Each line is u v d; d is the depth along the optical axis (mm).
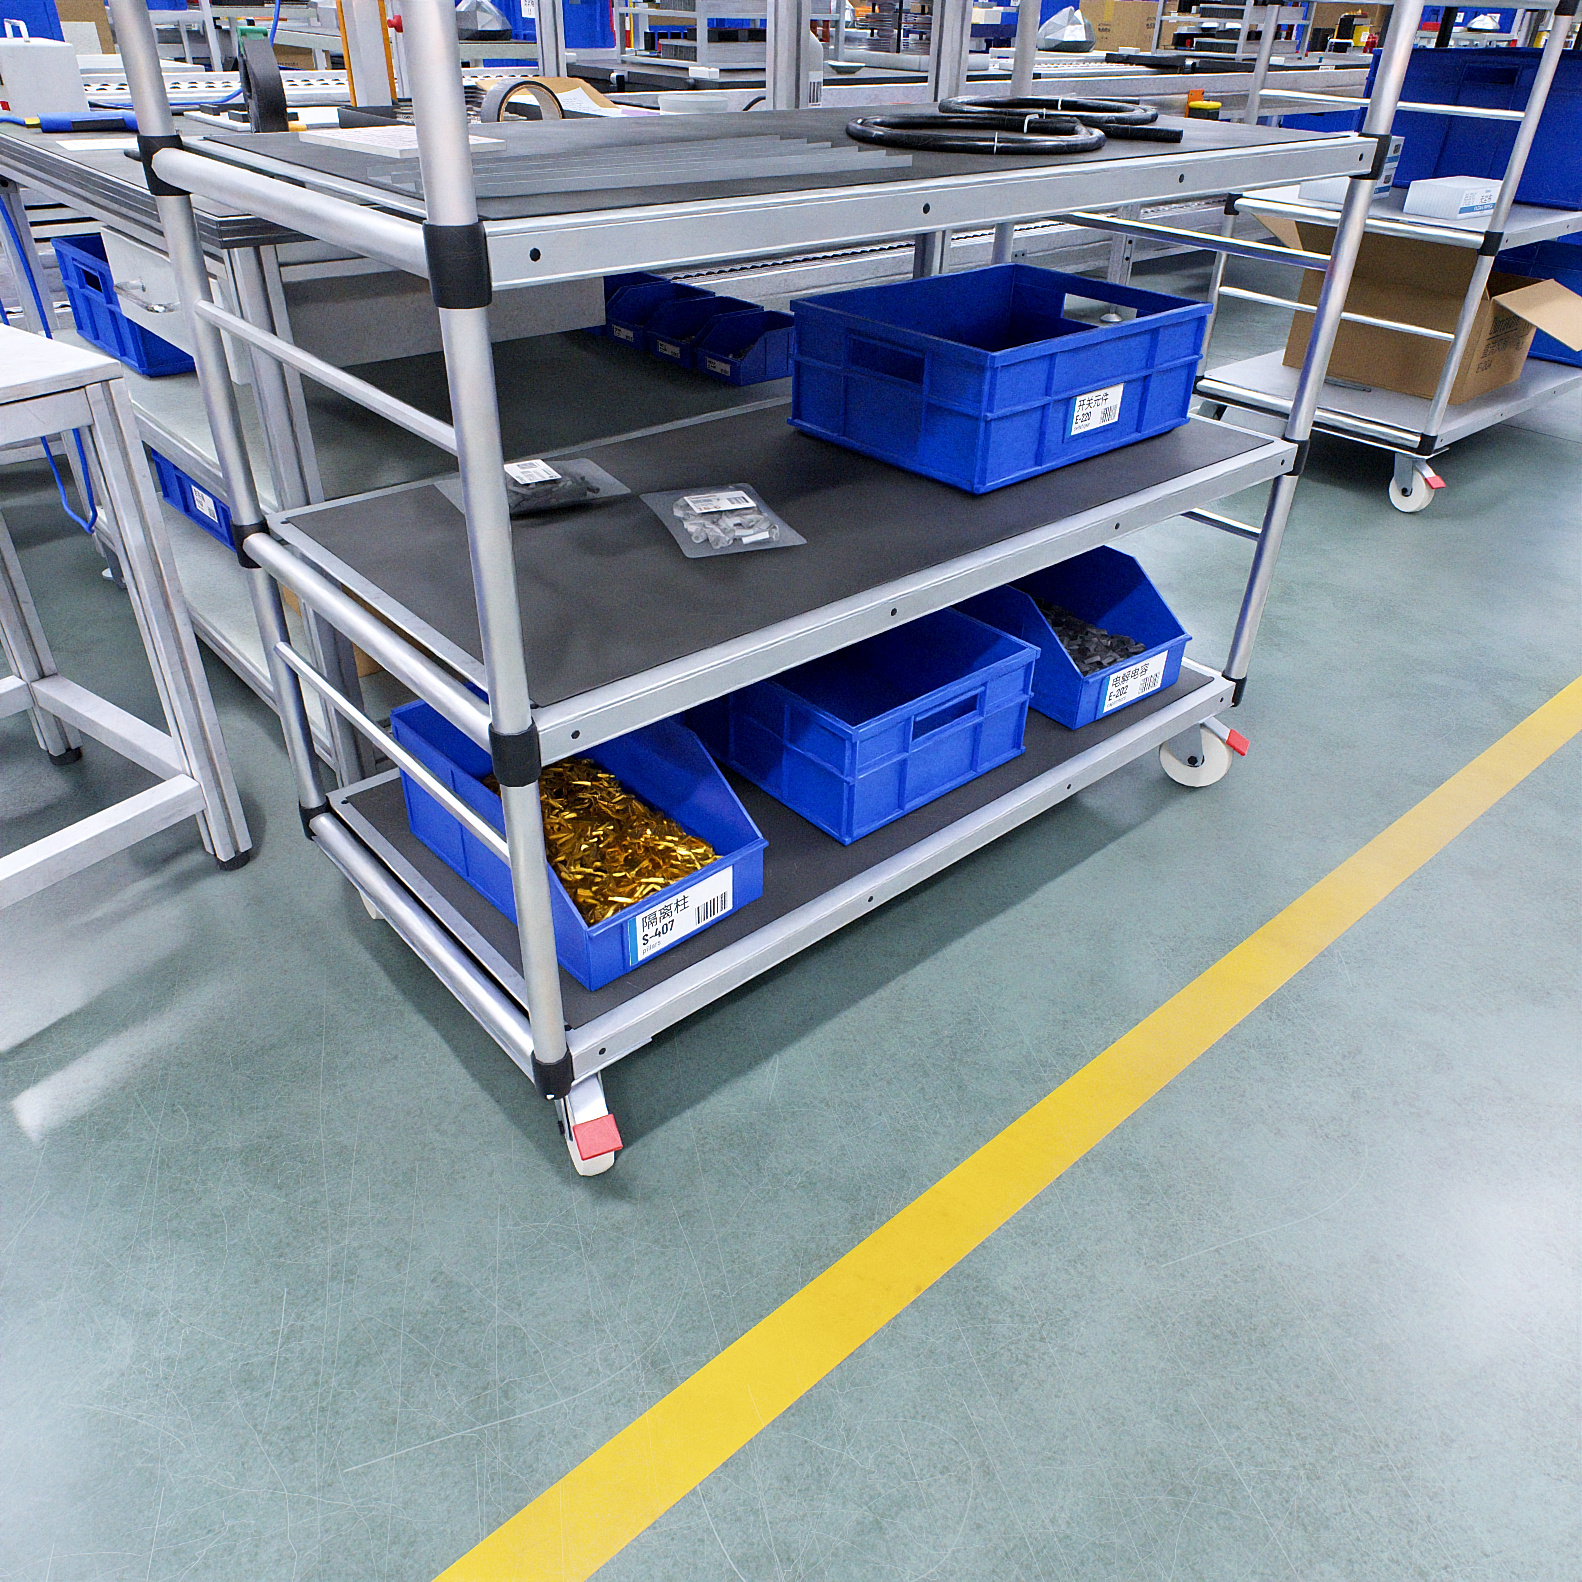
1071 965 1412
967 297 1545
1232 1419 967
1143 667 1551
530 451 1545
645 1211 1114
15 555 1549
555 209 736
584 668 937
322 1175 1137
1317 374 1424
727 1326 1021
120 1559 860
